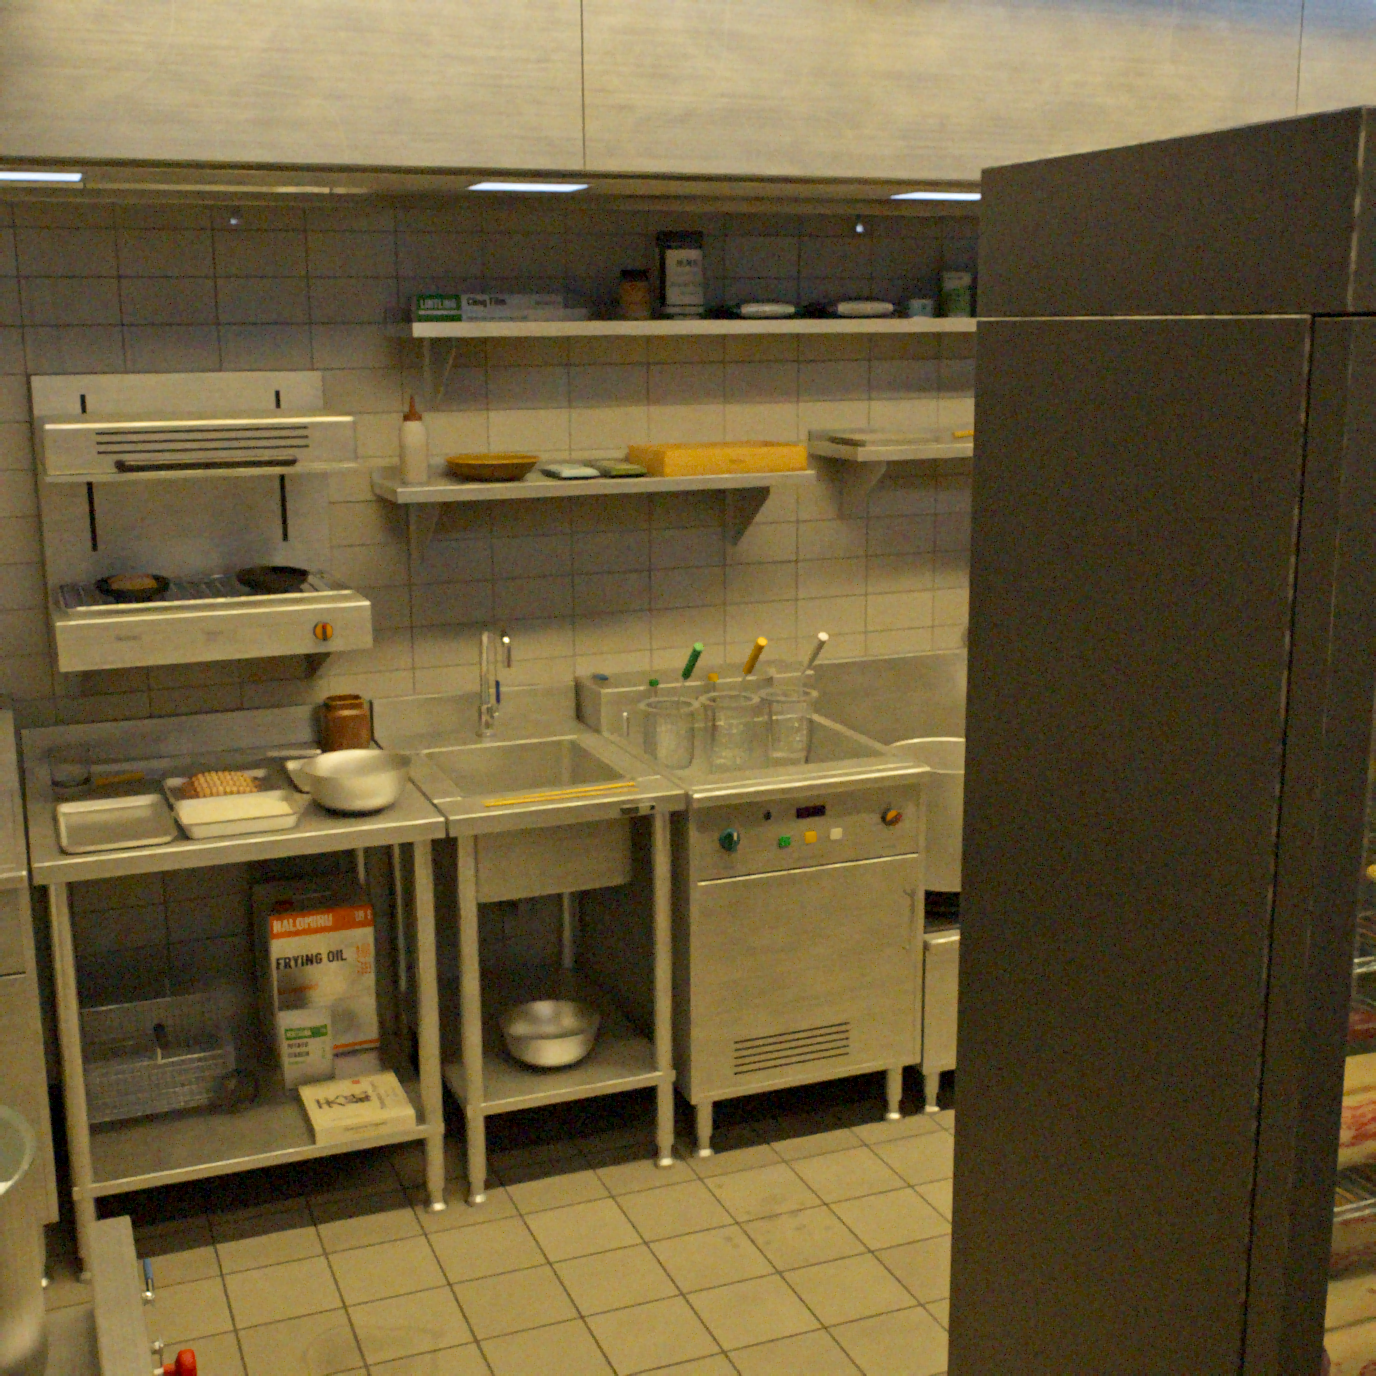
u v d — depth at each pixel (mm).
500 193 3806
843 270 4252
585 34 2859
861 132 3074
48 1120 3176
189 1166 3322
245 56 2671
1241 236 1847
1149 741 2073
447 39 2778
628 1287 3256
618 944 4054
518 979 4189
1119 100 3255
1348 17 3409
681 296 3906
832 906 3716
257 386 3690
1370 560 1776
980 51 3129
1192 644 1981
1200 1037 2029
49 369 3625
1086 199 2099
